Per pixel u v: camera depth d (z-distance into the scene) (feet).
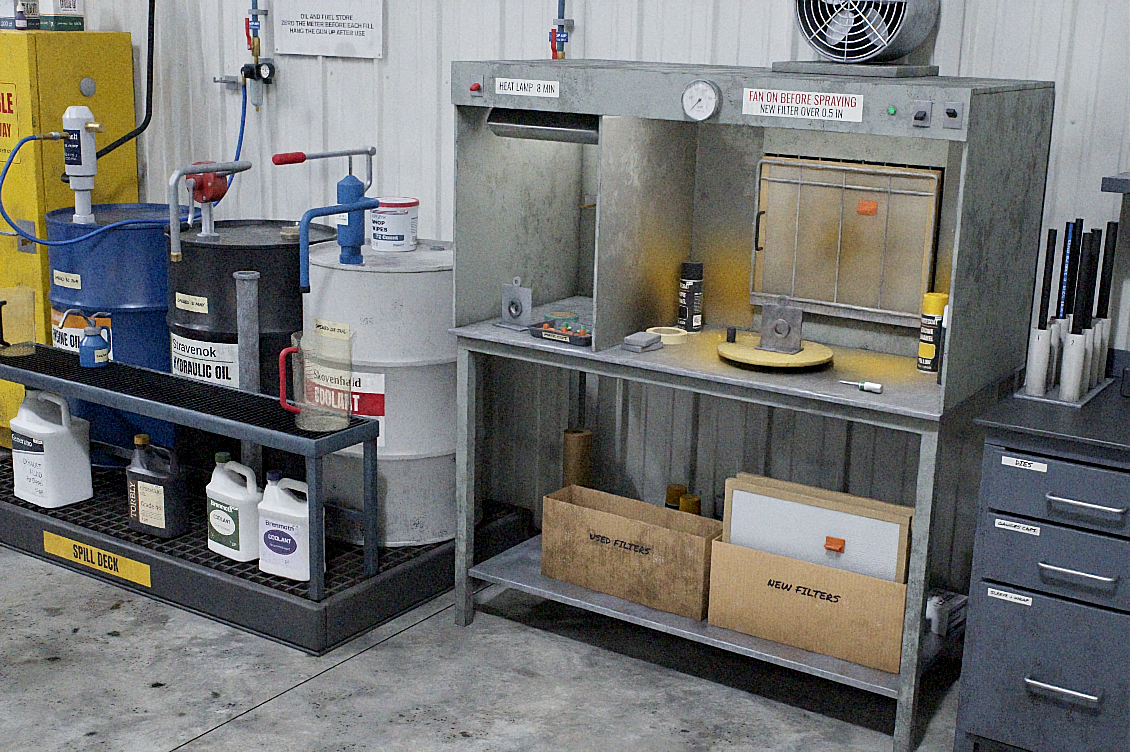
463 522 13.737
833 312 12.880
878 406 11.066
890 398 11.261
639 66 12.699
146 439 14.742
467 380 13.386
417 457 14.457
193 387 14.604
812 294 13.008
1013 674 10.999
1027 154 11.658
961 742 11.408
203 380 14.825
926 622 12.741
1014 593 10.874
